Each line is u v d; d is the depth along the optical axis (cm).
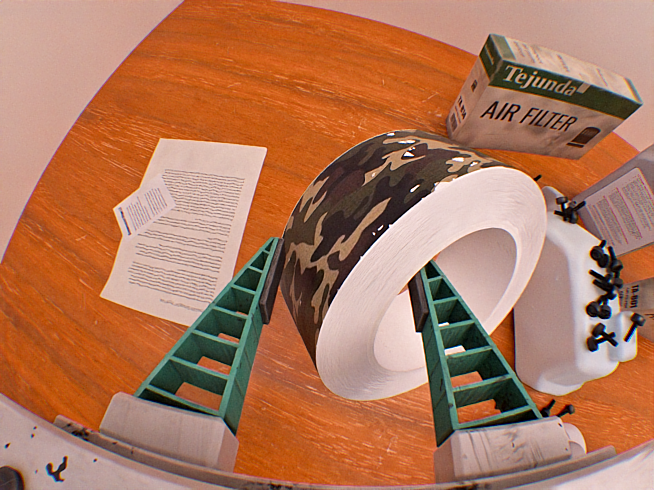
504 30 47.2
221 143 48.2
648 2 23.4
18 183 41.9
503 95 35.4
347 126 49.3
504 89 34.3
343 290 8.6
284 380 38.2
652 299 30.0
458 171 8.4
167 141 48.5
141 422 5.1
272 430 36.2
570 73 29.8
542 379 31.2
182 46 56.2
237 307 9.5
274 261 10.0
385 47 55.5
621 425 34.2
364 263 8.3
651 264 42.9
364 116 49.9
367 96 51.3
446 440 5.5
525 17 42.1
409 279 9.5
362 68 53.4
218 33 57.1
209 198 45.3
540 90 33.2
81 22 39.7
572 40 40.5
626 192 33.7
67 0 33.7
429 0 48.6
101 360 37.9
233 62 54.0
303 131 48.9
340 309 8.9
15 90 33.4
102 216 44.5
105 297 39.1
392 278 9.2
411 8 52.1
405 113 50.3
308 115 49.9
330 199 10.4
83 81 48.2
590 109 34.4
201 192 45.6
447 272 16.8
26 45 31.0
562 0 34.6
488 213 9.5
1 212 39.5
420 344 14.9
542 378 31.2
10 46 27.9
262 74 52.8
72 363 37.3
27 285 40.6
